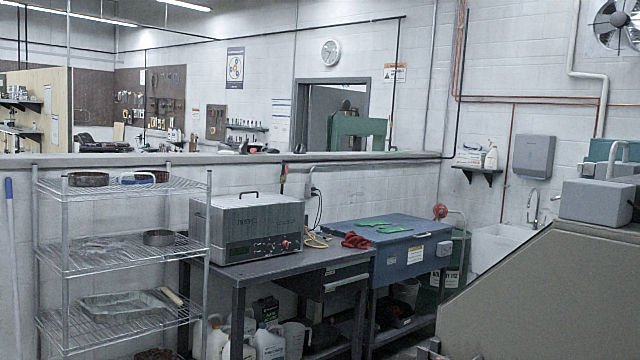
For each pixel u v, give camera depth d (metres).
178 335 2.900
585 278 0.996
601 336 0.980
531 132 4.094
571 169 3.879
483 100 4.386
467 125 4.510
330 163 3.663
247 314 3.300
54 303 2.424
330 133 4.414
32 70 5.064
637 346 0.935
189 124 8.161
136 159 2.604
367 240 3.177
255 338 2.790
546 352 1.060
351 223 3.674
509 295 1.114
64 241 1.976
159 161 2.696
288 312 3.569
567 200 1.039
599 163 2.013
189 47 8.044
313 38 5.927
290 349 2.915
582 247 0.997
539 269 1.062
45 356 2.429
